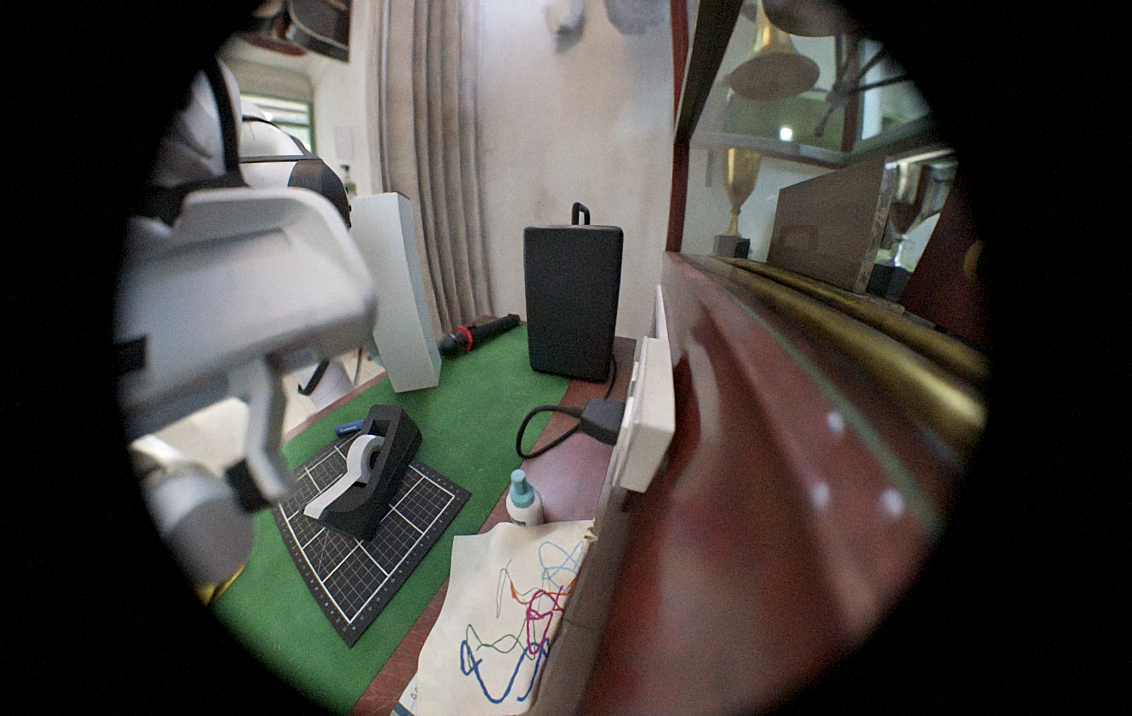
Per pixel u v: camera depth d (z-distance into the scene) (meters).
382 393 0.360
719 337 0.085
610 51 0.618
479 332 0.523
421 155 0.730
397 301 0.308
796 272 0.206
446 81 0.693
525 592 0.121
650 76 0.622
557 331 0.369
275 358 0.060
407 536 0.161
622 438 0.147
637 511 0.182
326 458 0.221
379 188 0.705
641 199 0.876
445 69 0.665
